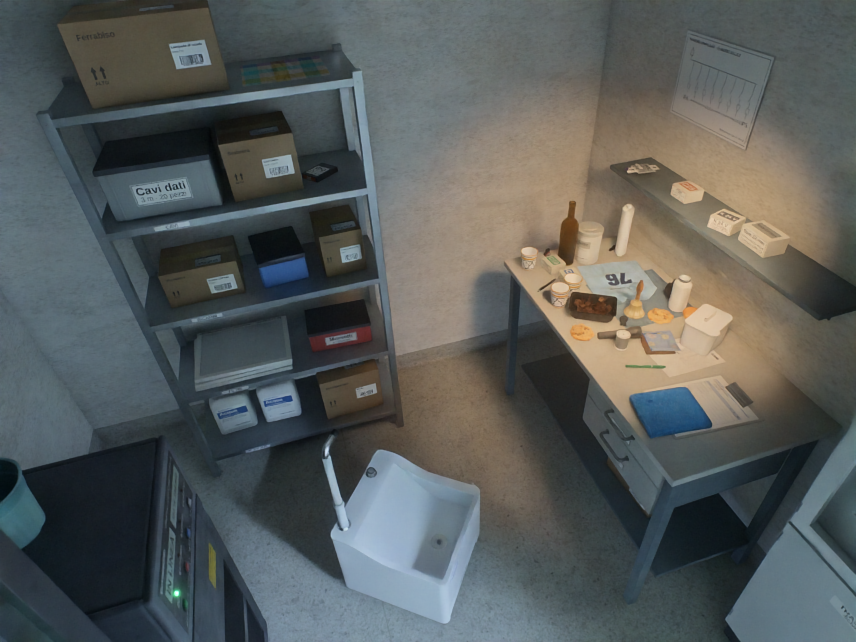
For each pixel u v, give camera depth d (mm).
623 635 2167
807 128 1690
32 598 778
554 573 2367
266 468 2856
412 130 2522
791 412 1858
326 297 2922
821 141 1656
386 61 2313
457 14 2287
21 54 1942
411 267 2969
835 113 1596
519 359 3390
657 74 2268
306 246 2636
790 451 2039
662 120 2301
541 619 2227
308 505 2678
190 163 1957
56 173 2197
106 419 2969
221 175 2228
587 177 2960
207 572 1562
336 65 2015
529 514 2586
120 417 2988
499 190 2847
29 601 770
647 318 2265
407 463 2397
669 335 2167
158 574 1201
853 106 1543
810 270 1726
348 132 2377
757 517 2169
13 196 2200
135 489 1340
